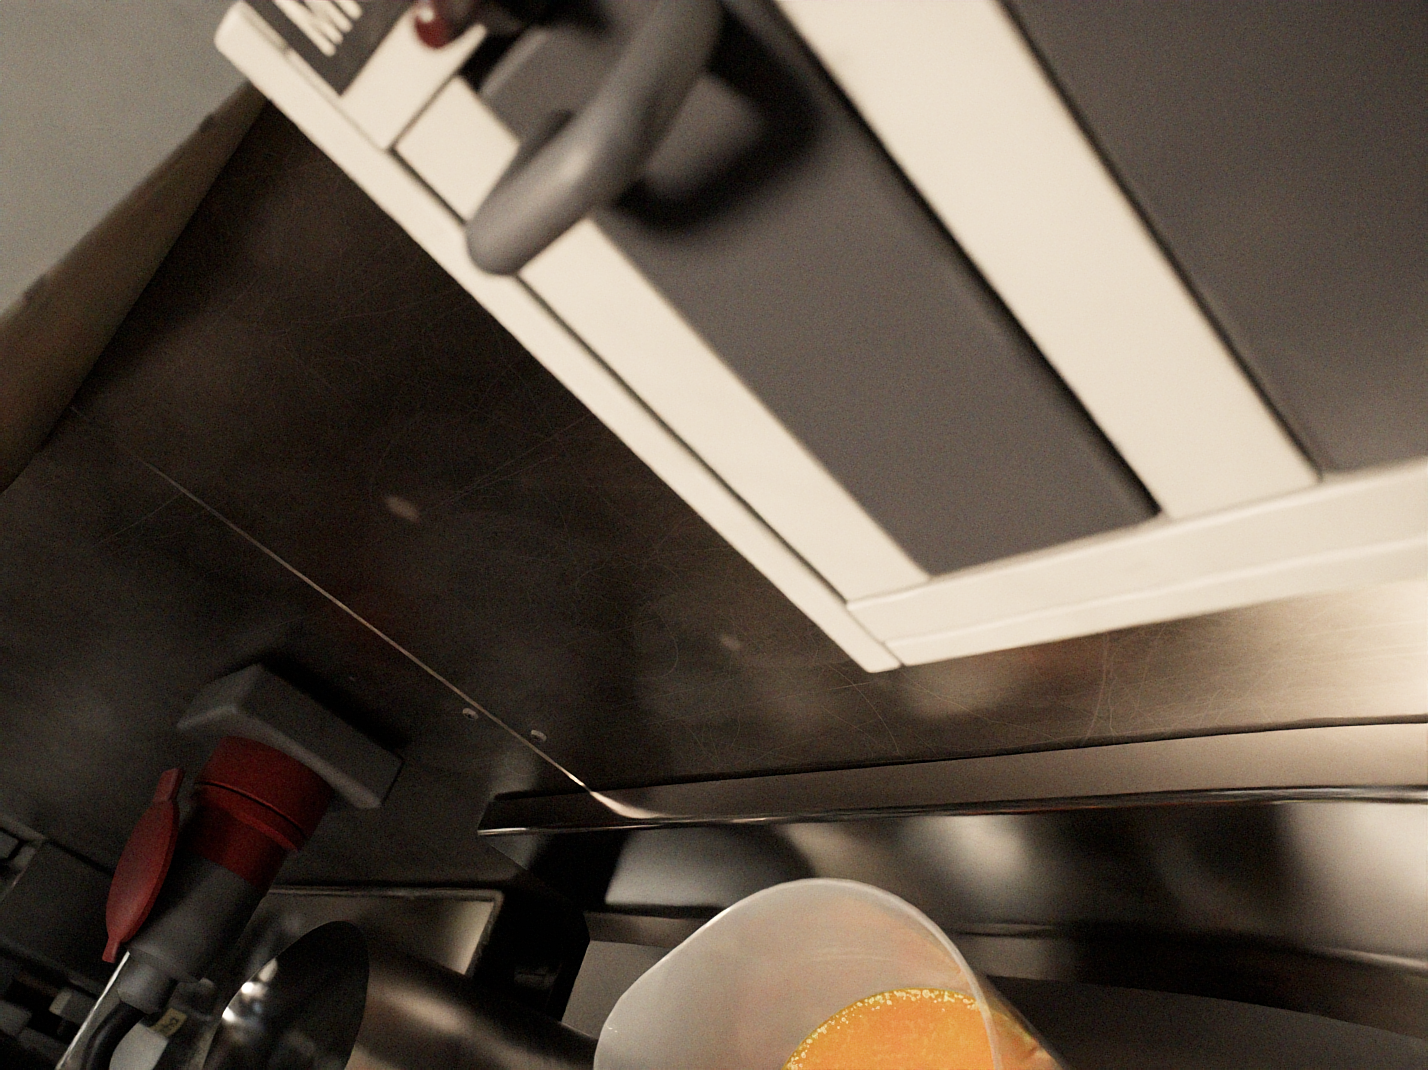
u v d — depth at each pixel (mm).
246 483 382
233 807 501
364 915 840
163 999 478
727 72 108
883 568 165
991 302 120
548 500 316
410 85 126
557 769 491
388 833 697
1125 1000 352
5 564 560
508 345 267
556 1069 398
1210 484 129
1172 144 98
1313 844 271
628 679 390
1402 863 264
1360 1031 309
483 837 548
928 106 105
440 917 745
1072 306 117
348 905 860
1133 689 282
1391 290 103
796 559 171
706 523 295
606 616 359
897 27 101
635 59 94
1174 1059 332
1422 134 93
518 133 124
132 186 170
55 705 766
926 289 120
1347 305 105
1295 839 272
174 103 179
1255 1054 320
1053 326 120
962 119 105
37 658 684
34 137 162
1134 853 308
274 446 353
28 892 1330
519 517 330
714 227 124
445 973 405
